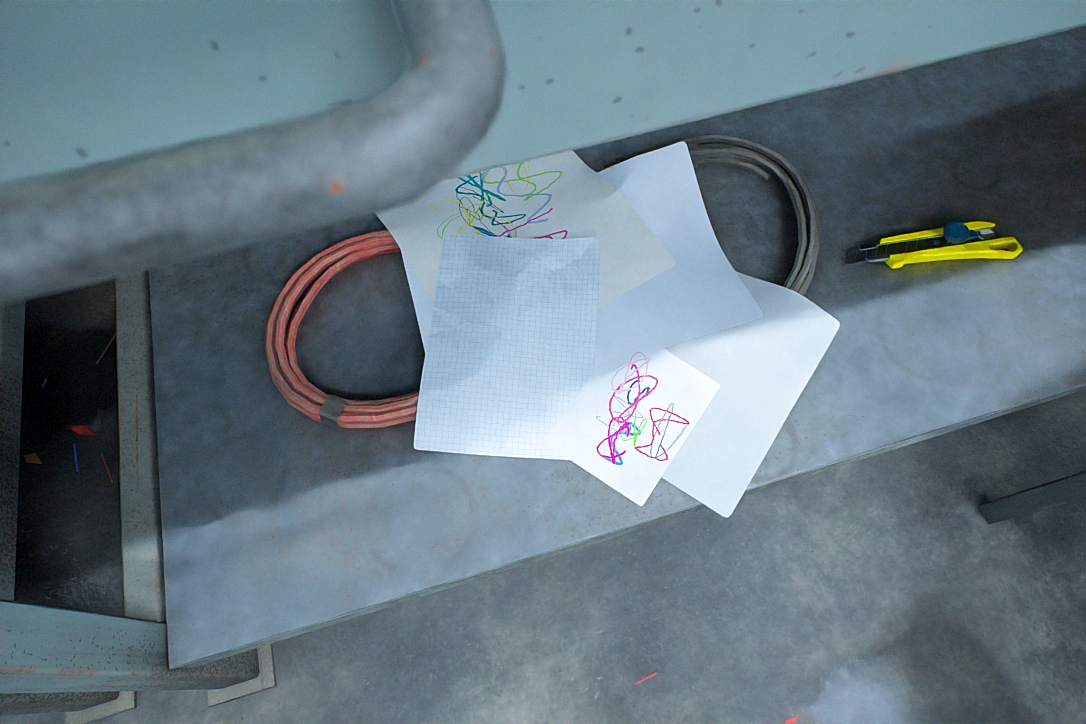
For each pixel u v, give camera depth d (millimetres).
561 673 665
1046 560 705
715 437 586
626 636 679
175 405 604
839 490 738
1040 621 681
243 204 60
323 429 593
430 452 583
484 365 591
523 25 99
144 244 60
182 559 548
